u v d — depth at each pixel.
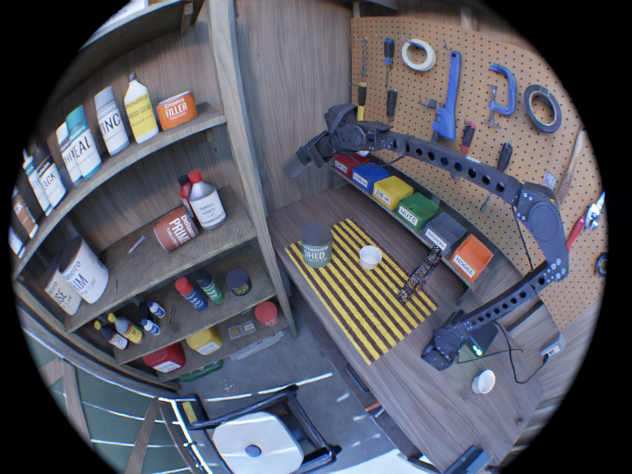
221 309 0.894
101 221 0.588
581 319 0.185
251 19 0.424
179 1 0.132
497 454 0.190
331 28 0.561
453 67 0.345
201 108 0.497
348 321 0.656
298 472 0.801
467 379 0.468
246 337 1.212
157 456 0.465
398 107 0.632
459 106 0.432
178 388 1.147
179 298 0.929
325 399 1.176
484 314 0.343
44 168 0.169
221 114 0.393
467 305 0.644
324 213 0.997
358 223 0.945
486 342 0.494
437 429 0.380
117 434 0.343
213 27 0.231
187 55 0.424
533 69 0.127
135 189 0.625
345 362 1.162
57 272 0.353
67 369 0.301
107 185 0.535
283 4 0.411
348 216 0.977
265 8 0.403
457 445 0.310
